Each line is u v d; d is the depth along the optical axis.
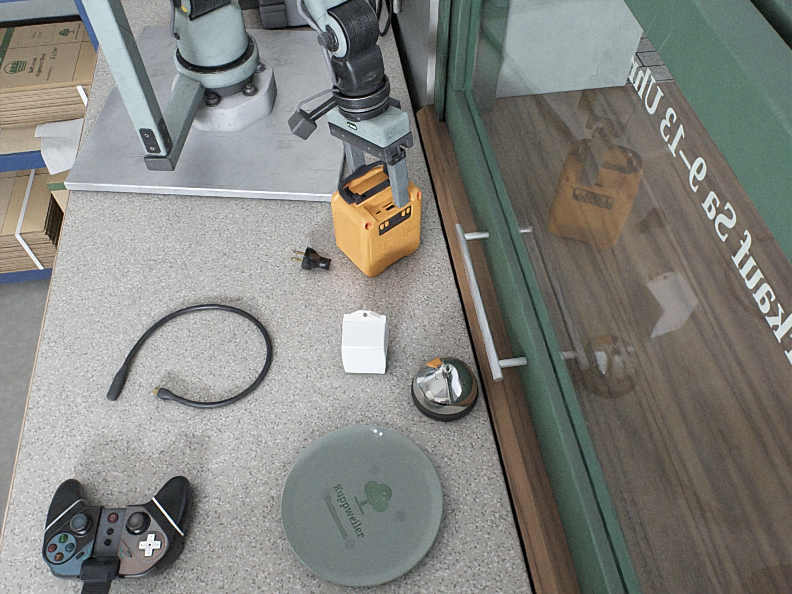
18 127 1.676
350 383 0.838
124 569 0.675
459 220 0.968
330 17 0.696
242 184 1.020
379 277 0.936
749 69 0.310
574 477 0.648
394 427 0.802
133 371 0.850
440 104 1.065
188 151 1.065
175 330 0.886
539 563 0.695
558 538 0.703
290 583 0.699
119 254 0.963
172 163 0.937
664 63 0.384
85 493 0.756
